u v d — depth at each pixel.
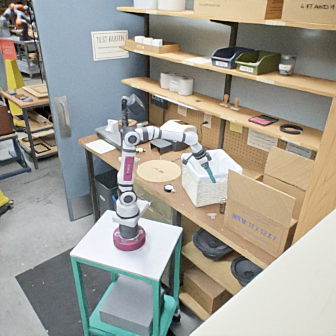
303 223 1.174
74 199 2.892
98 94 2.603
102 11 2.351
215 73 2.170
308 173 1.525
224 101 1.996
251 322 0.151
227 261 1.916
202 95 2.210
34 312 2.163
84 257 1.539
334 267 0.182
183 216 1.962
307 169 1.524
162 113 2.676
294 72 1.757
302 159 1.530
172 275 2.106
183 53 2.173
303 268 0.181
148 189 1.929
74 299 2.253
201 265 1.884
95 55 2.452
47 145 4.030
